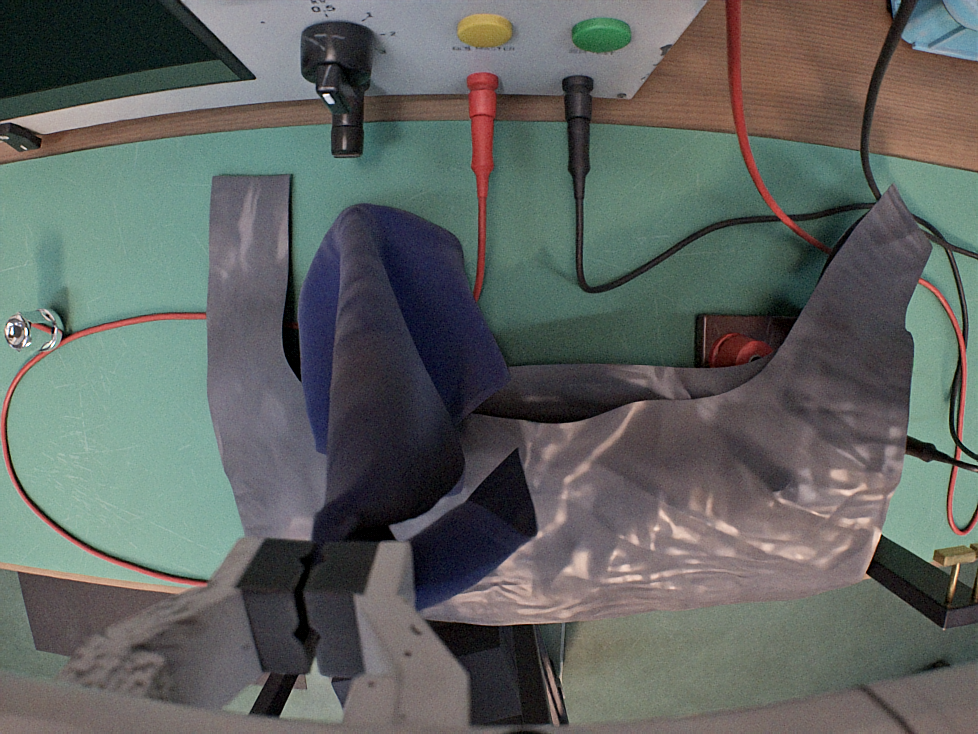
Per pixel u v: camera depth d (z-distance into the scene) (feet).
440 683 0.200
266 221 0.874
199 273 0.899
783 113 0.890
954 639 3.851
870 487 0.622
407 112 0.882
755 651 3.785
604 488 0.835
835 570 0.703
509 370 0.841
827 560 0.703
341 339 0.512
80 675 0.184
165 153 0.873
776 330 0.887
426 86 0.801
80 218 0.881
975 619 0.511
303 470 0.882
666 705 3.820
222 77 0.699
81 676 0.184
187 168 0.878
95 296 0.898
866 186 0.900
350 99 0.647
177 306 0.904
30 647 3.705
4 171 0.865
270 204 0.871
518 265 0.908
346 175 0.886
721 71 0.881
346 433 0.394
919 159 0.901
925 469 0.964
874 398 0.630
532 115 0.886
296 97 0.819
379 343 0.513
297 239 0.896
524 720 1.761
